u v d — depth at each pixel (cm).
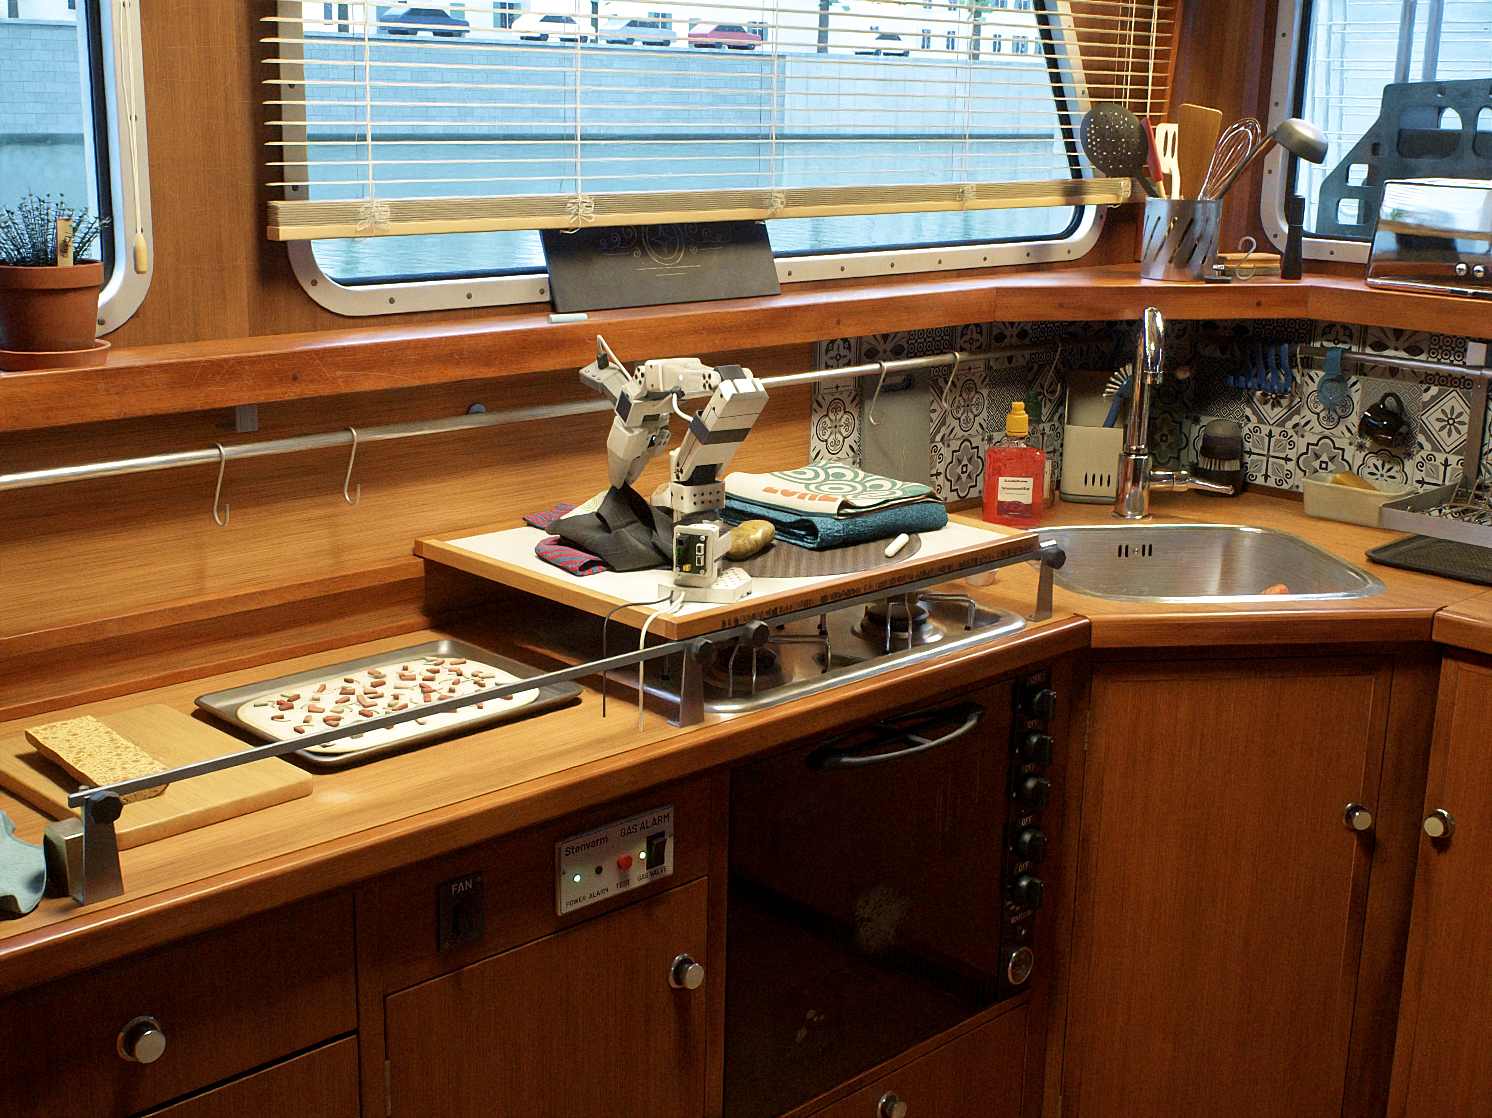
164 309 196.8
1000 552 219.0
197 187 196.8
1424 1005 247.8
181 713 182.0
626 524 209.4
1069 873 239.7
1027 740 226.7
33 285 174.5
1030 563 254.7
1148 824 239.7
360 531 210.3
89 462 185.8
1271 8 307.6
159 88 191.7
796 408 257.2
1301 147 280.4
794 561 210.0
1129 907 242.4
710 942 193.8
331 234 203.2
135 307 194.1
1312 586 265.7
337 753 176.6
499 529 221.4
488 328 216.2
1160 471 283.2
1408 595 242.9
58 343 177.6
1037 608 226.2
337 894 157.5
